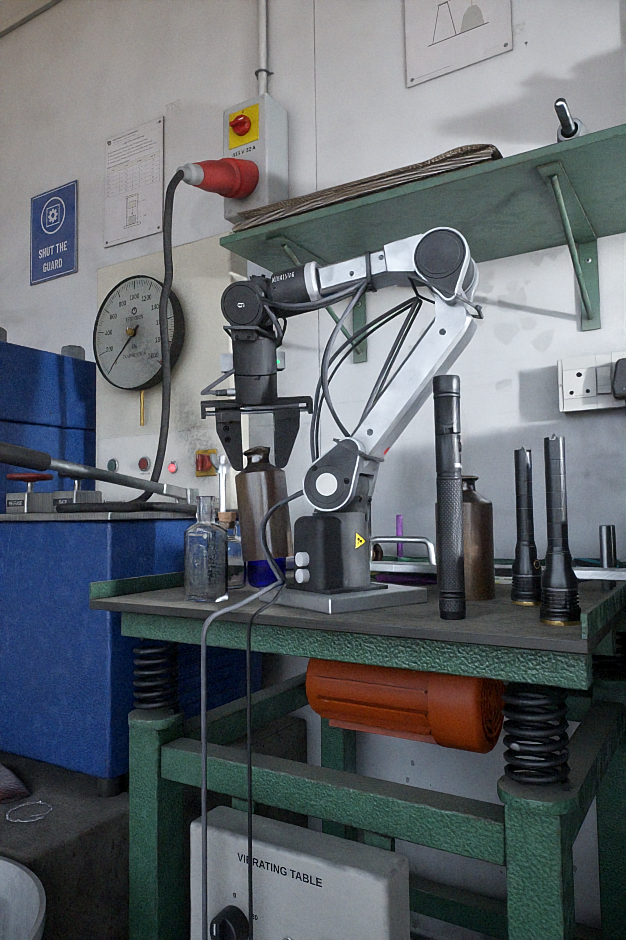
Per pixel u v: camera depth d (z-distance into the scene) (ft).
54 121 6.362
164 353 4.069
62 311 6.173
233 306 2.794
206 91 5.385
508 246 3.889
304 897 2.188
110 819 3.152
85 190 6.087
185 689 3.803
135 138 5.757
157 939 2.722
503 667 2.087
